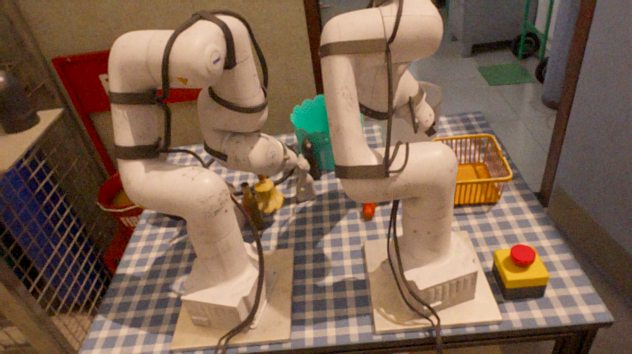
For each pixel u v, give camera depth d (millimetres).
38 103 1670
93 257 1892
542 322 724
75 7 1463
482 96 2942
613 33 1415
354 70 625
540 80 2920
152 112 704
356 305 796
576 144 1704
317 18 1492
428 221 680
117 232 1820
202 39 602
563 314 730
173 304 851
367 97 818
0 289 1280
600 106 1538
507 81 3051
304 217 1001
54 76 1606
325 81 637
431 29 610
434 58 3512
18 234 1662
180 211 669
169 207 673
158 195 671
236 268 751
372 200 652
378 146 1189
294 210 1025
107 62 1541
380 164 618
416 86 875
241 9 1473
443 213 674
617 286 1642
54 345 1451
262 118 762
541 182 2196
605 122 1530
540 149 2408
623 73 1409
